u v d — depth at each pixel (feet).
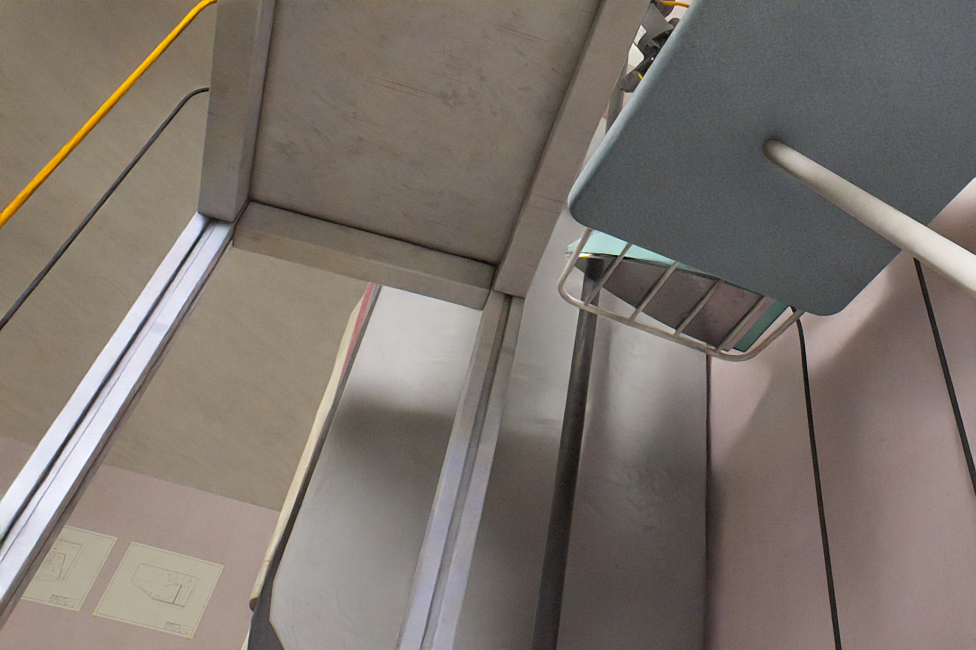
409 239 3.076
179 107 2.670
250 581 13.112
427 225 3.035
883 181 2.925
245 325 11.416
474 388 2.717
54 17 8.785
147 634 12.081
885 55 2.641
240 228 2.883
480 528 3.159
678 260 3.163
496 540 3.156
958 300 2.946
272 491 13.658
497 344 2.895
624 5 2.373
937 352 2.931
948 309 2.973
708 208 3.011
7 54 9.053
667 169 2.915
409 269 2.985
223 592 12.851
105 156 9.815
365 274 2.996
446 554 2.334
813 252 3.121
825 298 3.256
